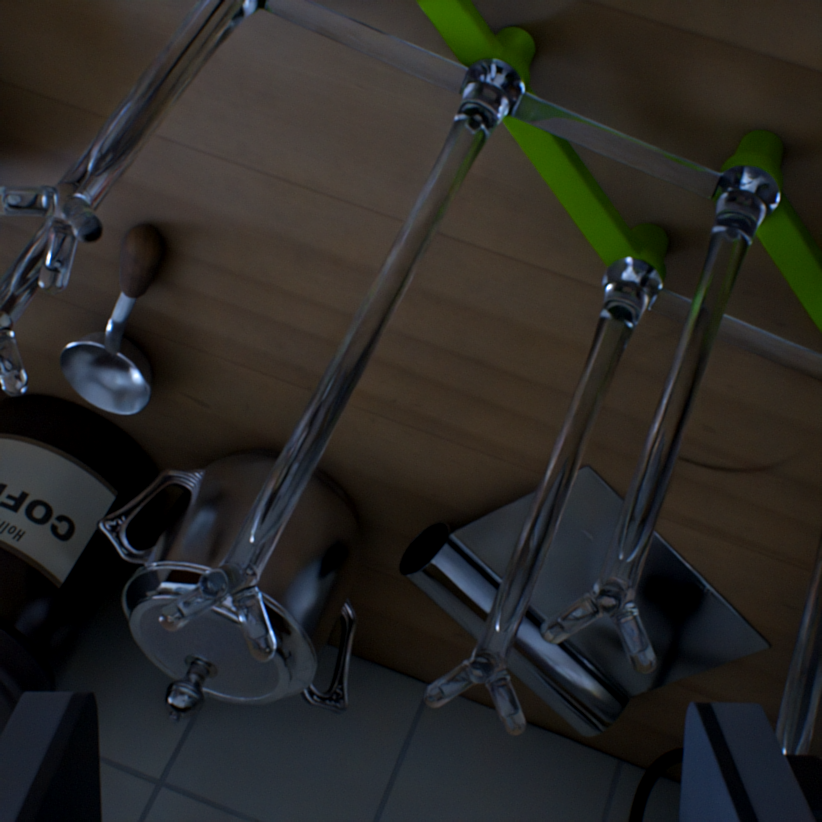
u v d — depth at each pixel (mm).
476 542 663
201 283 621
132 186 594
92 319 663
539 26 478
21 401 715
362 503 691
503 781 752
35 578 662
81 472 693
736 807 140
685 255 523
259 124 548
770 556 619
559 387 591
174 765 739
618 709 702
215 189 579
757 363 547
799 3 443
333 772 746
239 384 660
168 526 663
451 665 762
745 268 518
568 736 771
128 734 746
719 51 462
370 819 733
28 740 150
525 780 754
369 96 521
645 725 739
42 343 689
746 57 461
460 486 657
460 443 636
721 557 630
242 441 689
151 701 758
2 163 611
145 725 750
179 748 745
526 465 631
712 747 150
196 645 646
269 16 512
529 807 746
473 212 542
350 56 512
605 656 691
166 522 669
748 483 593
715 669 687
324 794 738
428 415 631
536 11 474
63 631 671
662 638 673
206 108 552
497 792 749
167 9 525
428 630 747
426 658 766
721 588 644
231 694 678
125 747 742
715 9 453
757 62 461
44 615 661
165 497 744
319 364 632
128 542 711
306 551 652
